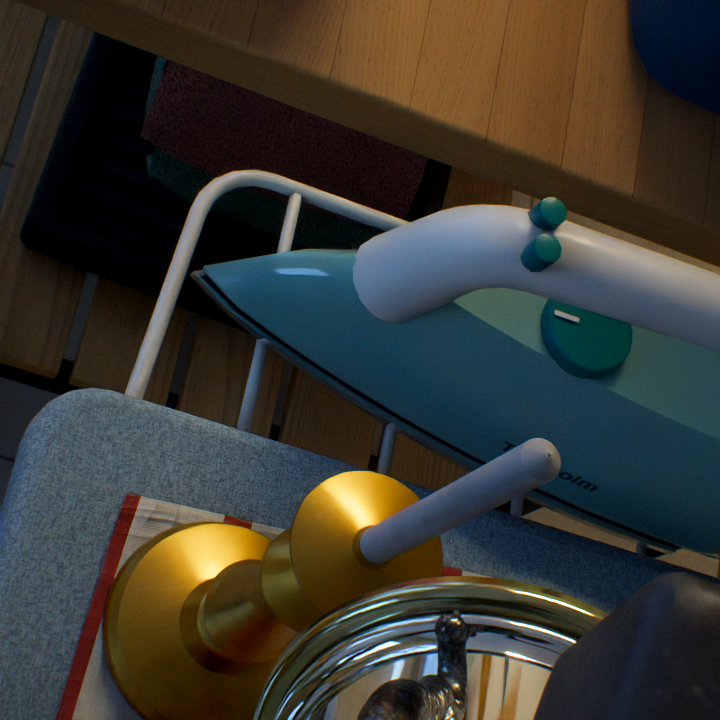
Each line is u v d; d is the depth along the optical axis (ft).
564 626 1.108
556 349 2.129
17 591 1.955
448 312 2.112
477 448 2.267
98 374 4.388
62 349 4.370
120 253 4.340
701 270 2.017
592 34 2.678
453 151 2.566
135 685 1.927
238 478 2.114
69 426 2.046
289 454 2.157
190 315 5.338
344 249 2.165
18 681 1.922
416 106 2.492
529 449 1.258
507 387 2.155
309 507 1.564
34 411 5.027
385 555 1.519
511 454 1.276
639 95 2.676
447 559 2.195
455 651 1.057
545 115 2.585
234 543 2.029
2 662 1.922
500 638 1.101
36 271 4.412
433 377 2.169
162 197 4.511
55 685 1.937
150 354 2.185
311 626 1.164
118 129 4.537
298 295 2.148
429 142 2.554
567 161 2.573
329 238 4.514
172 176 4.360
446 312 2.112
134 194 4.492
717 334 2.009
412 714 0.828
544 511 5.630
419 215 4.803
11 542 1.977
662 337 2.222
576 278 1.951
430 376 2.169
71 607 1.975
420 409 2.233
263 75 2.460
